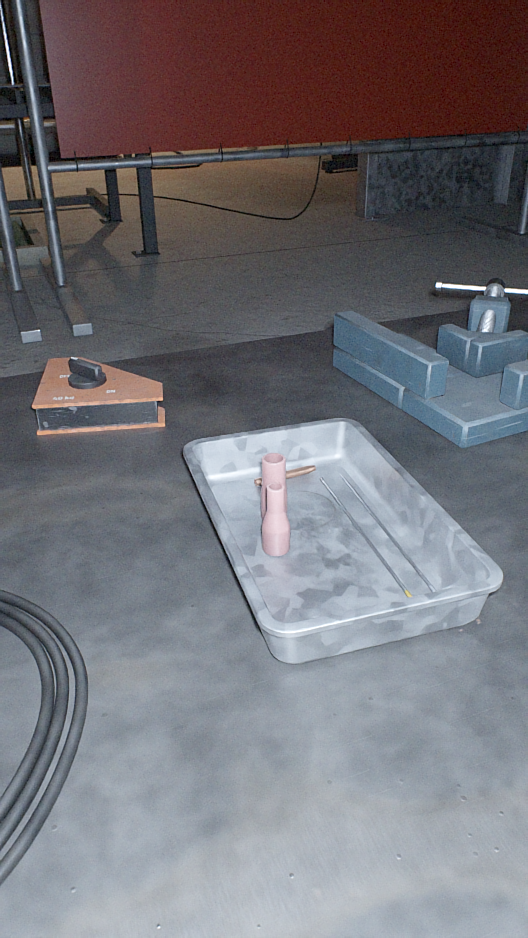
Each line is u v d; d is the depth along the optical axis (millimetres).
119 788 326
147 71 1554
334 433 569
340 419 569
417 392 630
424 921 274
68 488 552
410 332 845
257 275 1842
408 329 855
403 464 576
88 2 1459
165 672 386
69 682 381
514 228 2276
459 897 281
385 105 1773
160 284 1784
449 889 284
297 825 309
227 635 410
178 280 1813
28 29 1438
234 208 2643
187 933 271
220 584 450
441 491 540
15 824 306
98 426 636
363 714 360
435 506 458
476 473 562
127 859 297
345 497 529
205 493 476
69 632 414
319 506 519
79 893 285
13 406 683
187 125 1632
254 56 1616
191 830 307
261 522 503
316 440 566
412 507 480
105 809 317
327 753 340
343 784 326
